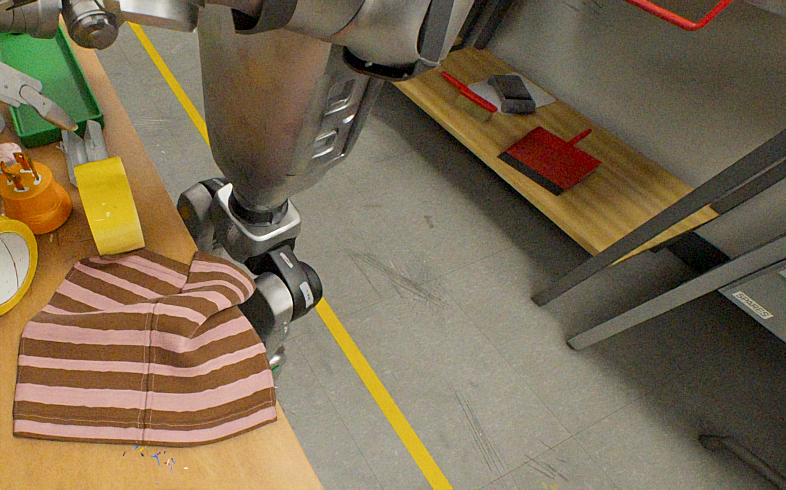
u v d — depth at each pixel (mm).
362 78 363
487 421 1181
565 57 1601
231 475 340
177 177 1719
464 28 1862
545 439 1154
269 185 459
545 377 1251
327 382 1243
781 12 729
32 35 472
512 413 1193
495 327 1342
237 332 403
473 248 1516
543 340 1317
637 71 1423
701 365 1270
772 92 1173
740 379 1246
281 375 1256
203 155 1793
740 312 1370
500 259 1489
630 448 1140
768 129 1203
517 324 1348
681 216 968
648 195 1355
